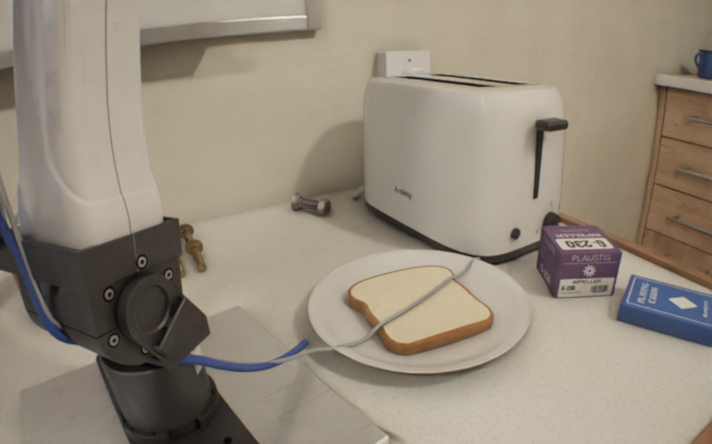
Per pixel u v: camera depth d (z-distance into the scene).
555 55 0.887
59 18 0.161
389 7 0.686
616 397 0.298
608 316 0.392
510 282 0.427
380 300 0.409
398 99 0.529
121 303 0.197
